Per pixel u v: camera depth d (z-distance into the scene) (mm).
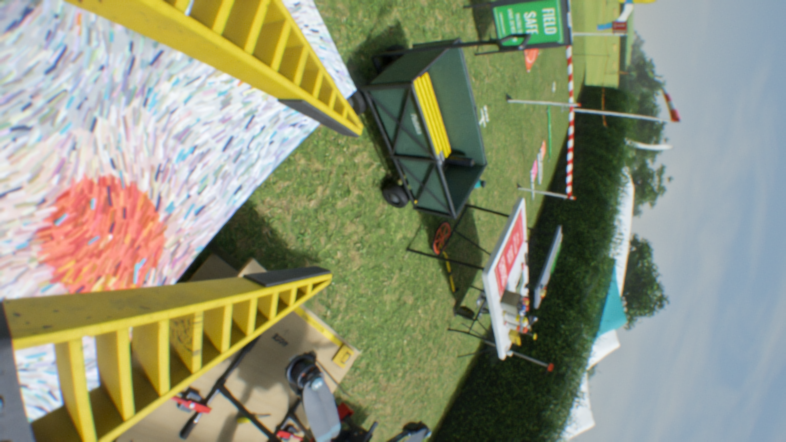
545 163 6021
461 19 2436
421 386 3439
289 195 1543
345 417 876
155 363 59
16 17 202
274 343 1041
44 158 286
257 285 92
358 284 2133
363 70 1731
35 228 290
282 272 110
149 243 439
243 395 964
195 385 811
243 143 541
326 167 1690
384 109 1487
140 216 419
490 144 3447
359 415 2520
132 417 51
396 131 1587
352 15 1557
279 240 1539
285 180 1504
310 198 1655
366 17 1638
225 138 510
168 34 51
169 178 447
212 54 62
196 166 480
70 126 306
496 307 2375
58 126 293
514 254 2425
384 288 2390
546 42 2377
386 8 1719
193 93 443
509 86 3609
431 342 3342
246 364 958
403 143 1631
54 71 268
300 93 87
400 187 2013
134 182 402
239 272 894
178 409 769
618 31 4802
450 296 3452
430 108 1857
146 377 61
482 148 2005
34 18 222
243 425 980
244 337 86
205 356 75
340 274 1969
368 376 2491
